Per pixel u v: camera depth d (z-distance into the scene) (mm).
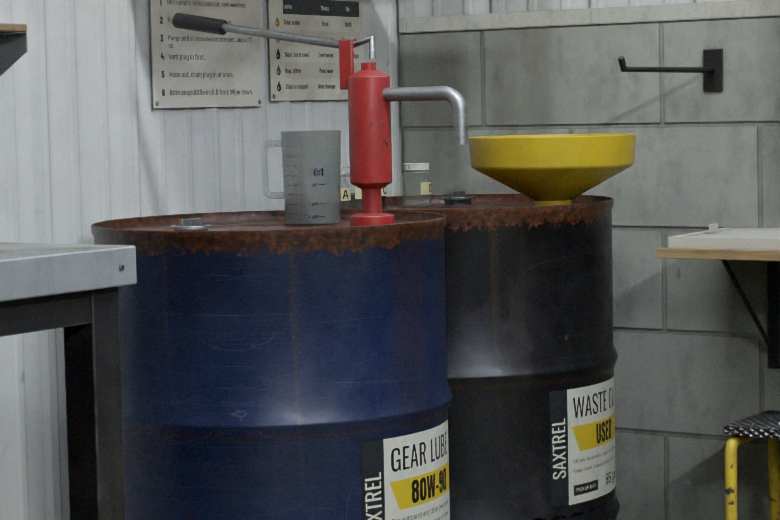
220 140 3761
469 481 3580
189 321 3079
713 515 3927
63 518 3426
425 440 3211
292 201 3435
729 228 3795
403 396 3160
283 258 3052
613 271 4009
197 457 3092
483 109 4152
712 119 3867
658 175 3939
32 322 2344
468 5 4154
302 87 3958
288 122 3927
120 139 3526
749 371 3863
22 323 2330
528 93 4087
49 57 3372
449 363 3565
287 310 3058
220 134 3761
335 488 3095
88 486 2452
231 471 3078
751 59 3813
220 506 3086
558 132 4055
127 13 3524
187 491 3102
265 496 3076
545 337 3598
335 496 3096
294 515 3082
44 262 2327
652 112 3936
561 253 3609
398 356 3149
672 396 3957
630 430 4018
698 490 3941
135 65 3545
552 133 4063
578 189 3658
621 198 3987
